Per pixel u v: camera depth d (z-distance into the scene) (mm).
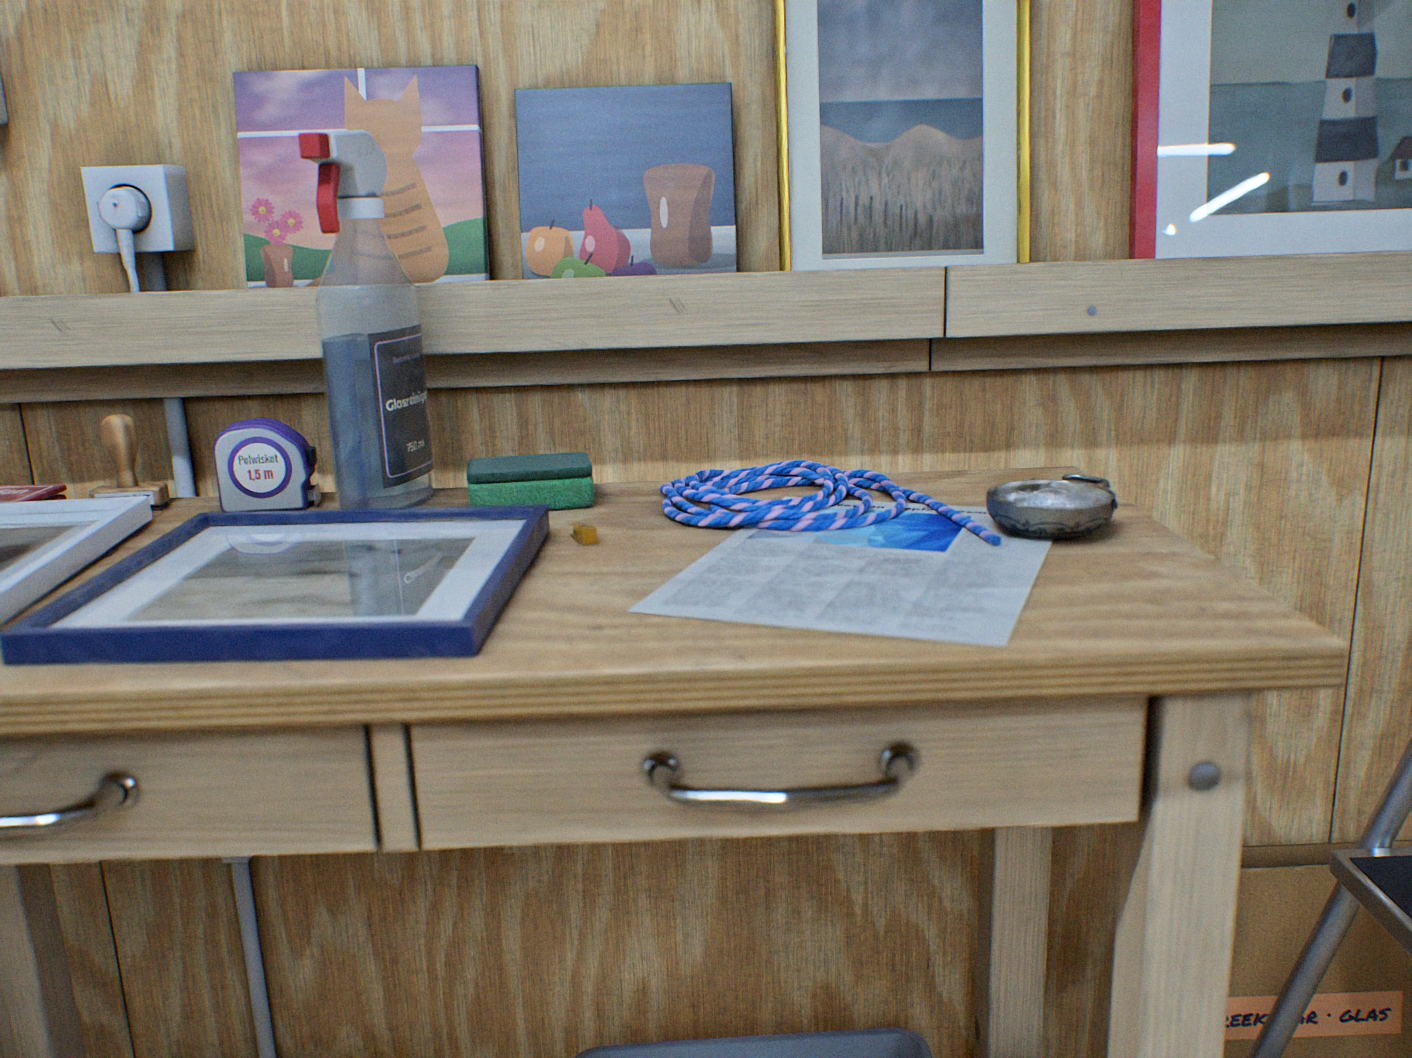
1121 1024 742
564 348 1025
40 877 1083
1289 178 1039
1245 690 626
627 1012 1287
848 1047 1098
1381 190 1042
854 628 665
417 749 665
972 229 1051
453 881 1244
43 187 1065
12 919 1058
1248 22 1020
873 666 619
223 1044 1288
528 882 1246
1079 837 1244
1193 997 706
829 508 929
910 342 1091
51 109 1049
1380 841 1105
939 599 709
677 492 942
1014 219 1049
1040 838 1056
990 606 693
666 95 1037
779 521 867
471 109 1033
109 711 618
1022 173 1035
